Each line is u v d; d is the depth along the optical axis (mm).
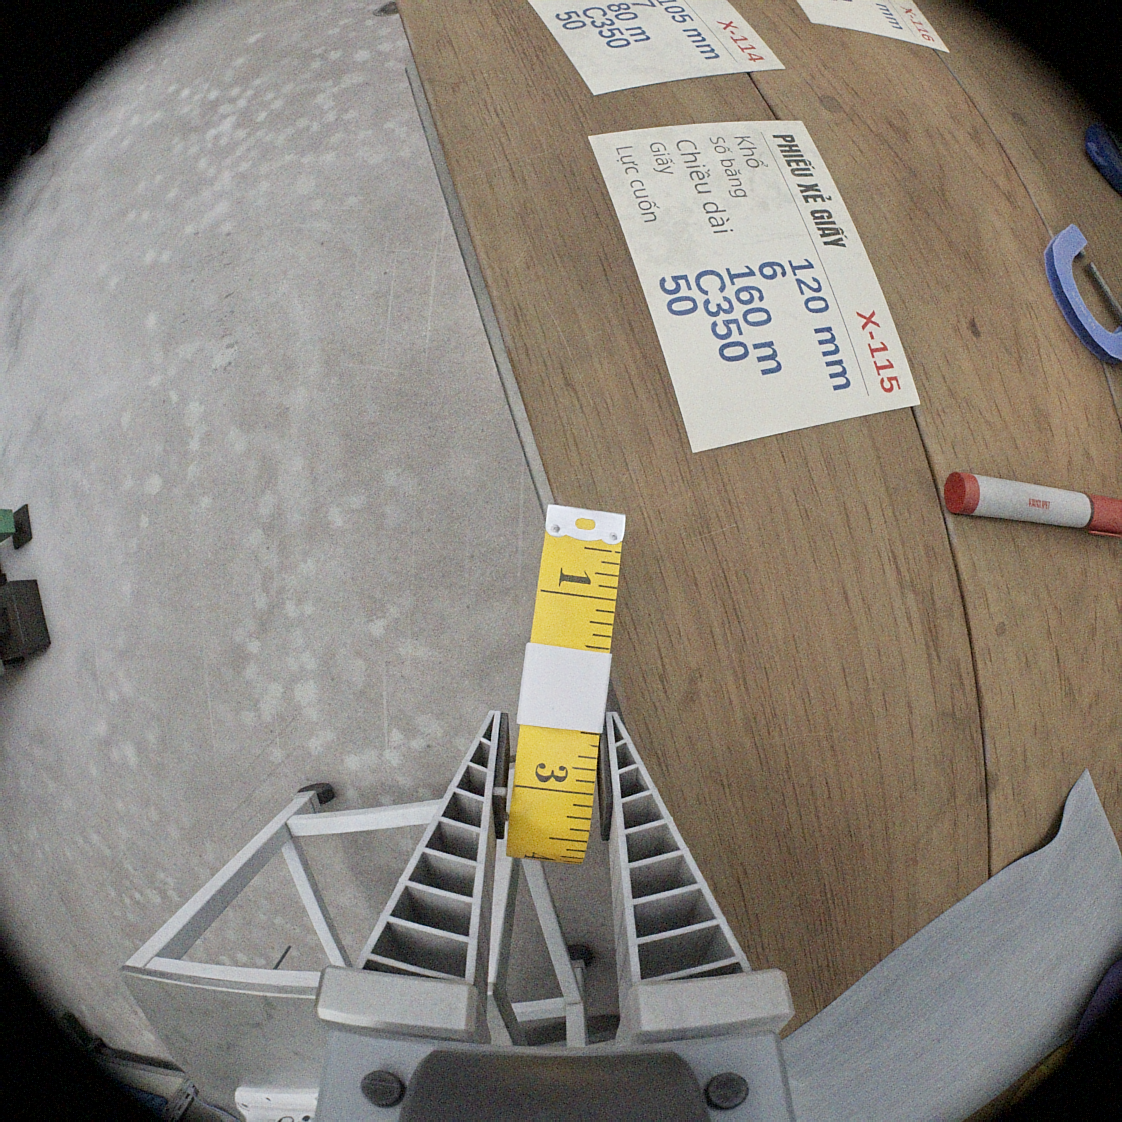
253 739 1069
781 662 230
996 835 236
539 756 154
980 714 237
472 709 1079
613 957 1101
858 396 227
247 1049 407
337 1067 60
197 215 1031
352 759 1075
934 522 230
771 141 223
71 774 1057
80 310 1026
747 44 221
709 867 231
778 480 228
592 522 168
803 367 226
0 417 1024
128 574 1051
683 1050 67
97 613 1051
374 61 1030
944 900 236
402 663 1073
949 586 231
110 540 1048
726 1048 66
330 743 1073
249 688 1066
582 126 221
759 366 226
